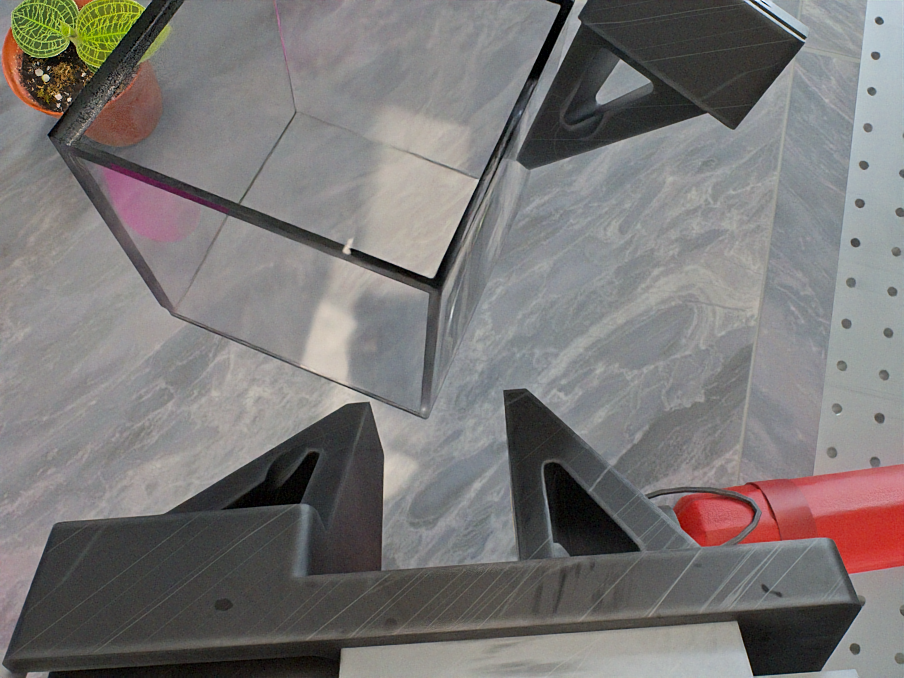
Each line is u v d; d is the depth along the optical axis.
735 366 0.436
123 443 0.418
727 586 0.076
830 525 0.368
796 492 0.379
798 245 0.451
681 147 0.462
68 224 0.442
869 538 0.369
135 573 0.084
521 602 0.077
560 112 0.151
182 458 0.417
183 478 0.415
